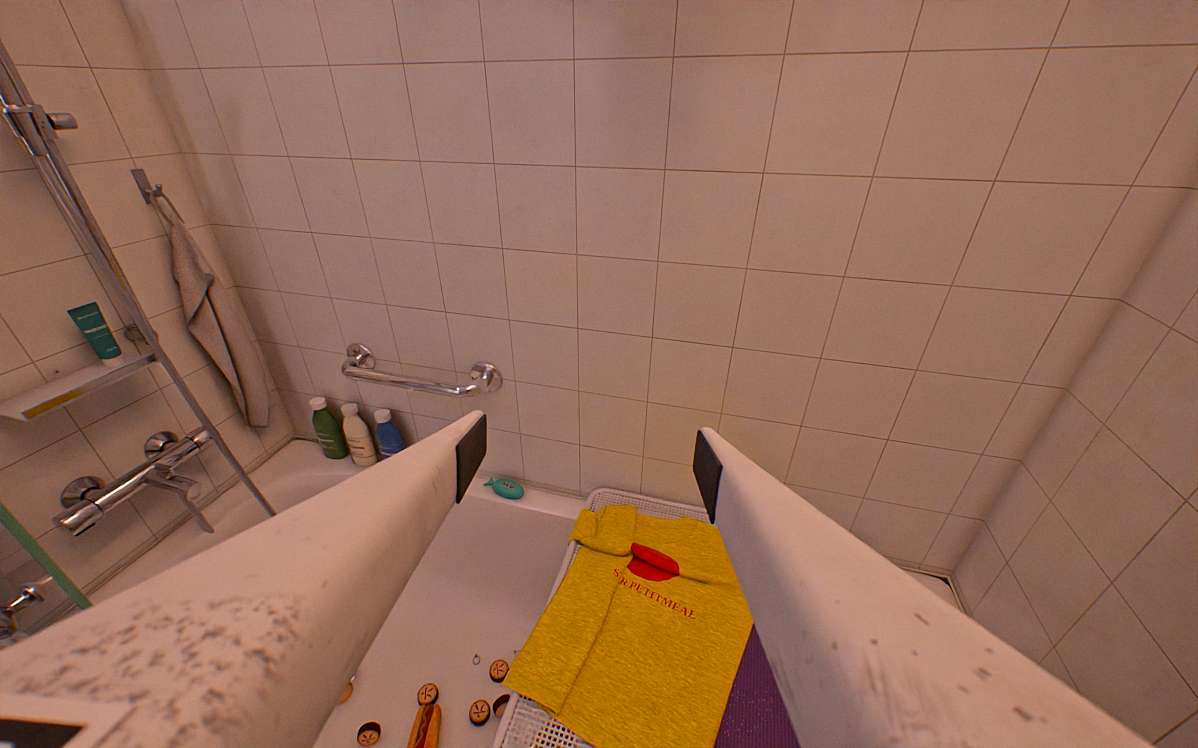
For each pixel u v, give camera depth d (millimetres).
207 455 1151
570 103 741
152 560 1025
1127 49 545
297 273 1079
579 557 959
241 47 850
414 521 98
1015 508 813
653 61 682
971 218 667
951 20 575
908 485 903
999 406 783
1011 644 776
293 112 883
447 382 1020
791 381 866
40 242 817
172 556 1036
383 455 1232
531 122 772
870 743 54
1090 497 665
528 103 759
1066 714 53
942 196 664
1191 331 559
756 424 932
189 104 939
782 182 712
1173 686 522
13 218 782
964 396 791
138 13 874
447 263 951
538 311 946
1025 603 758
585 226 832
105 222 899
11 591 844
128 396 975
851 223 712
